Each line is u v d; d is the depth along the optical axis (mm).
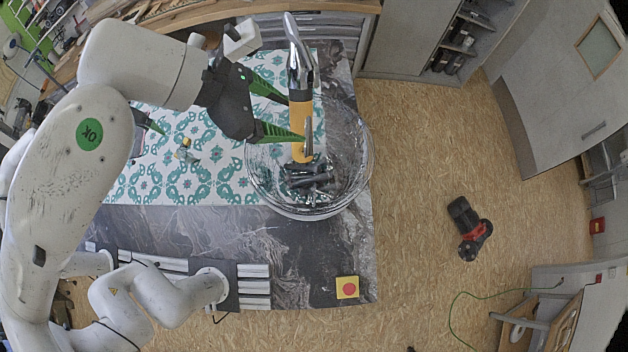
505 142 1624
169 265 621
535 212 1396
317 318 1230
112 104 98
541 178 1506
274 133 297
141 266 346
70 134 74
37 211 55
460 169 1534
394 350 1131
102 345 152
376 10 860
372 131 1622
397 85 1767
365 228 706
